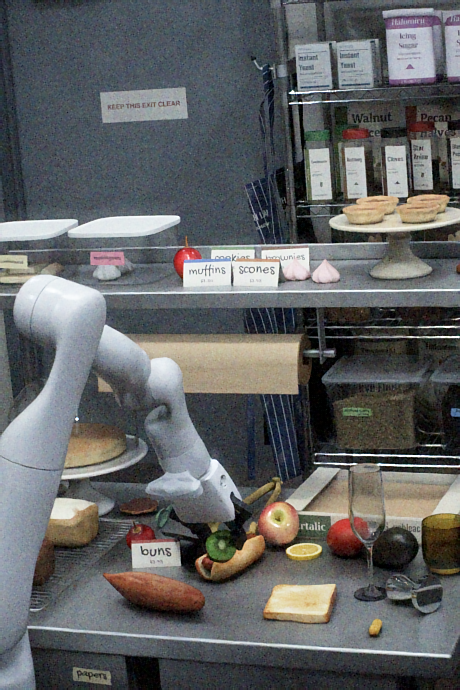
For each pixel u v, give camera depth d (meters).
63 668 2.386
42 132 4.963
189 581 2.510
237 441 5.010
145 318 5.008
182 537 2.514
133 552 2.593
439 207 2.495
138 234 2.644
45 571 2.490
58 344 1.894
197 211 4.856
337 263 2.727
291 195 4.085
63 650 2.366
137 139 4.861
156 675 2.464
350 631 2.263
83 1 4.804
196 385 2.626
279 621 2.321
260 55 4.661
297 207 4.089
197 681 2.312
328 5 4.446
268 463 4.994
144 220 2.776
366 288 2.488
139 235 2.645
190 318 4.956
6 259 2.732
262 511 2.621
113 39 4.803
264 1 4.614
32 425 1.912
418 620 2.281
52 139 4.957
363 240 4.412
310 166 4.069
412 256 2.569
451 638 2.207
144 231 2.645
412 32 3.903
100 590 2.500
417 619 2.285
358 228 2.481
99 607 2.429
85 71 4.861
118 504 2.922
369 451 4.754
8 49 4.920
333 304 2.501
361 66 3.964
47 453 1.924
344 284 2.535
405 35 3.907
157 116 4.819
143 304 2.613
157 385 2.181
